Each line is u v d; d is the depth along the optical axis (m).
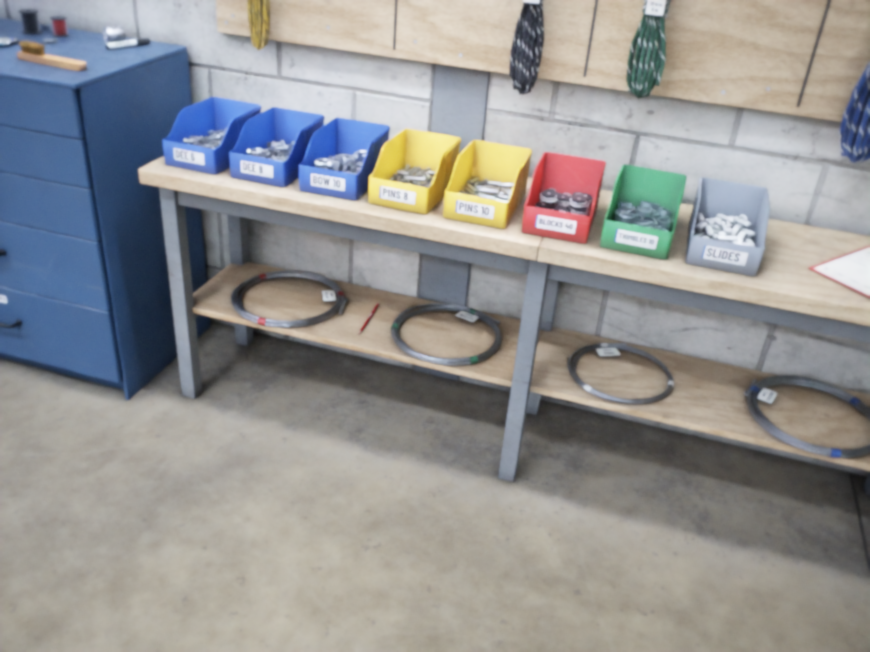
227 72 2.319
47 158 2.026
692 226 1.792
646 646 1.766
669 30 1.894
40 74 1.946
